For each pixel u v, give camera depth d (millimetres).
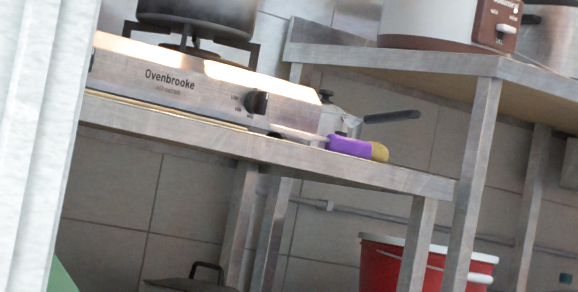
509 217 4146
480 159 3133
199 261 3236
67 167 1419
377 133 3795
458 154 3992
